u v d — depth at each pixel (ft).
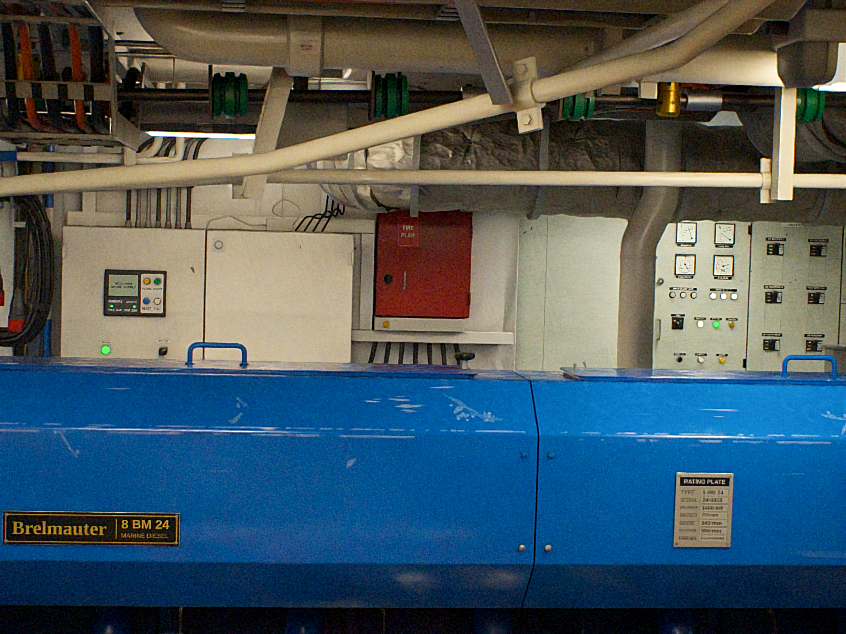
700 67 8.357
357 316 17.958
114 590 9.109
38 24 8.094
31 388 8.989
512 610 10.825
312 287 17.112
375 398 9.177
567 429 9.135
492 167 15.294
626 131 15.514
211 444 8.890
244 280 17.032
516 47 8.254
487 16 7.391
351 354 18.167
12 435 8.772
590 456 9.123
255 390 9.137
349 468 8.980
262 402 9.073
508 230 18.274
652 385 9.459
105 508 8.849
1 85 8.397
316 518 8.977
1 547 8.801
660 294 23.667
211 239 16.969
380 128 6.229
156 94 9.930
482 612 10.494
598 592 9.405
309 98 10.036
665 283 23.665
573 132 15.484
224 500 8.916
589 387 9.399
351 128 12.486
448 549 9.067
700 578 9.344
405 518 9.031
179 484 8.885
